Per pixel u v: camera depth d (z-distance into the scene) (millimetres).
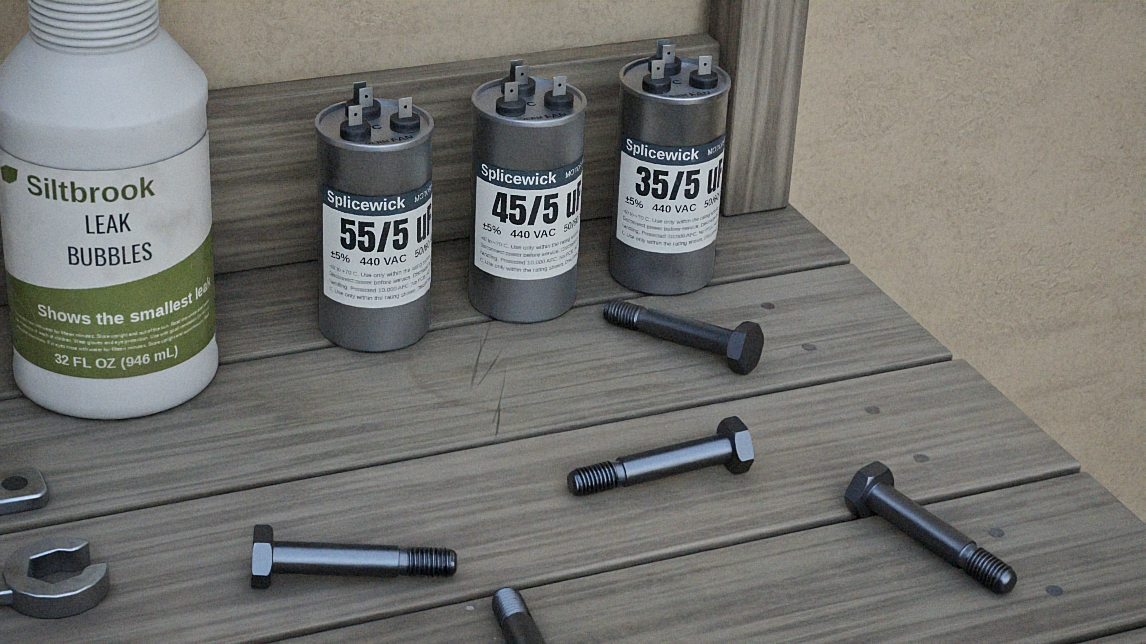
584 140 1091
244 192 1031
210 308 941
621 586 840
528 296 1010
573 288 1028
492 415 946
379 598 826
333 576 837
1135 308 1351
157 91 873
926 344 1019
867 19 1170
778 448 933
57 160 869
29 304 909
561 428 943
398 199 953
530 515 880
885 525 885
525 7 1086
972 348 1313
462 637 807
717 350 987
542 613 822
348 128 944
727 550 864
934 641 818
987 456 934
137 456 905
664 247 1034
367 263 964
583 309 1034
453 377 973
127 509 875
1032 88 1237
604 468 890
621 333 1015
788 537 874
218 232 1035
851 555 865
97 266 890
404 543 859
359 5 1050
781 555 863
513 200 986
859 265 1248
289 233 1050
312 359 981
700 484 905
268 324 1008
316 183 1043
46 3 858
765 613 829
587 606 827
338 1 1044
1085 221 1301
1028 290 1309
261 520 868
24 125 866
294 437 923
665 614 825
